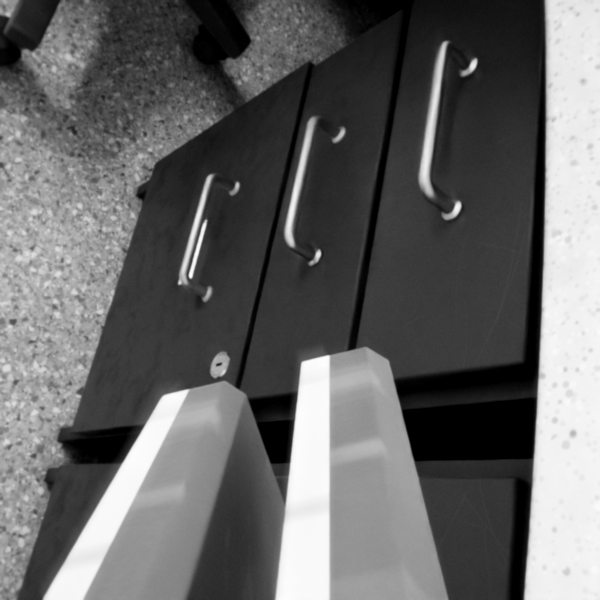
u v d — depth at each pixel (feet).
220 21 3.574
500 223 1.440
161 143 3.587
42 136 3.157
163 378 2.302
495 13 1.729
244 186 2.408
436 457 1.900
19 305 2.954
